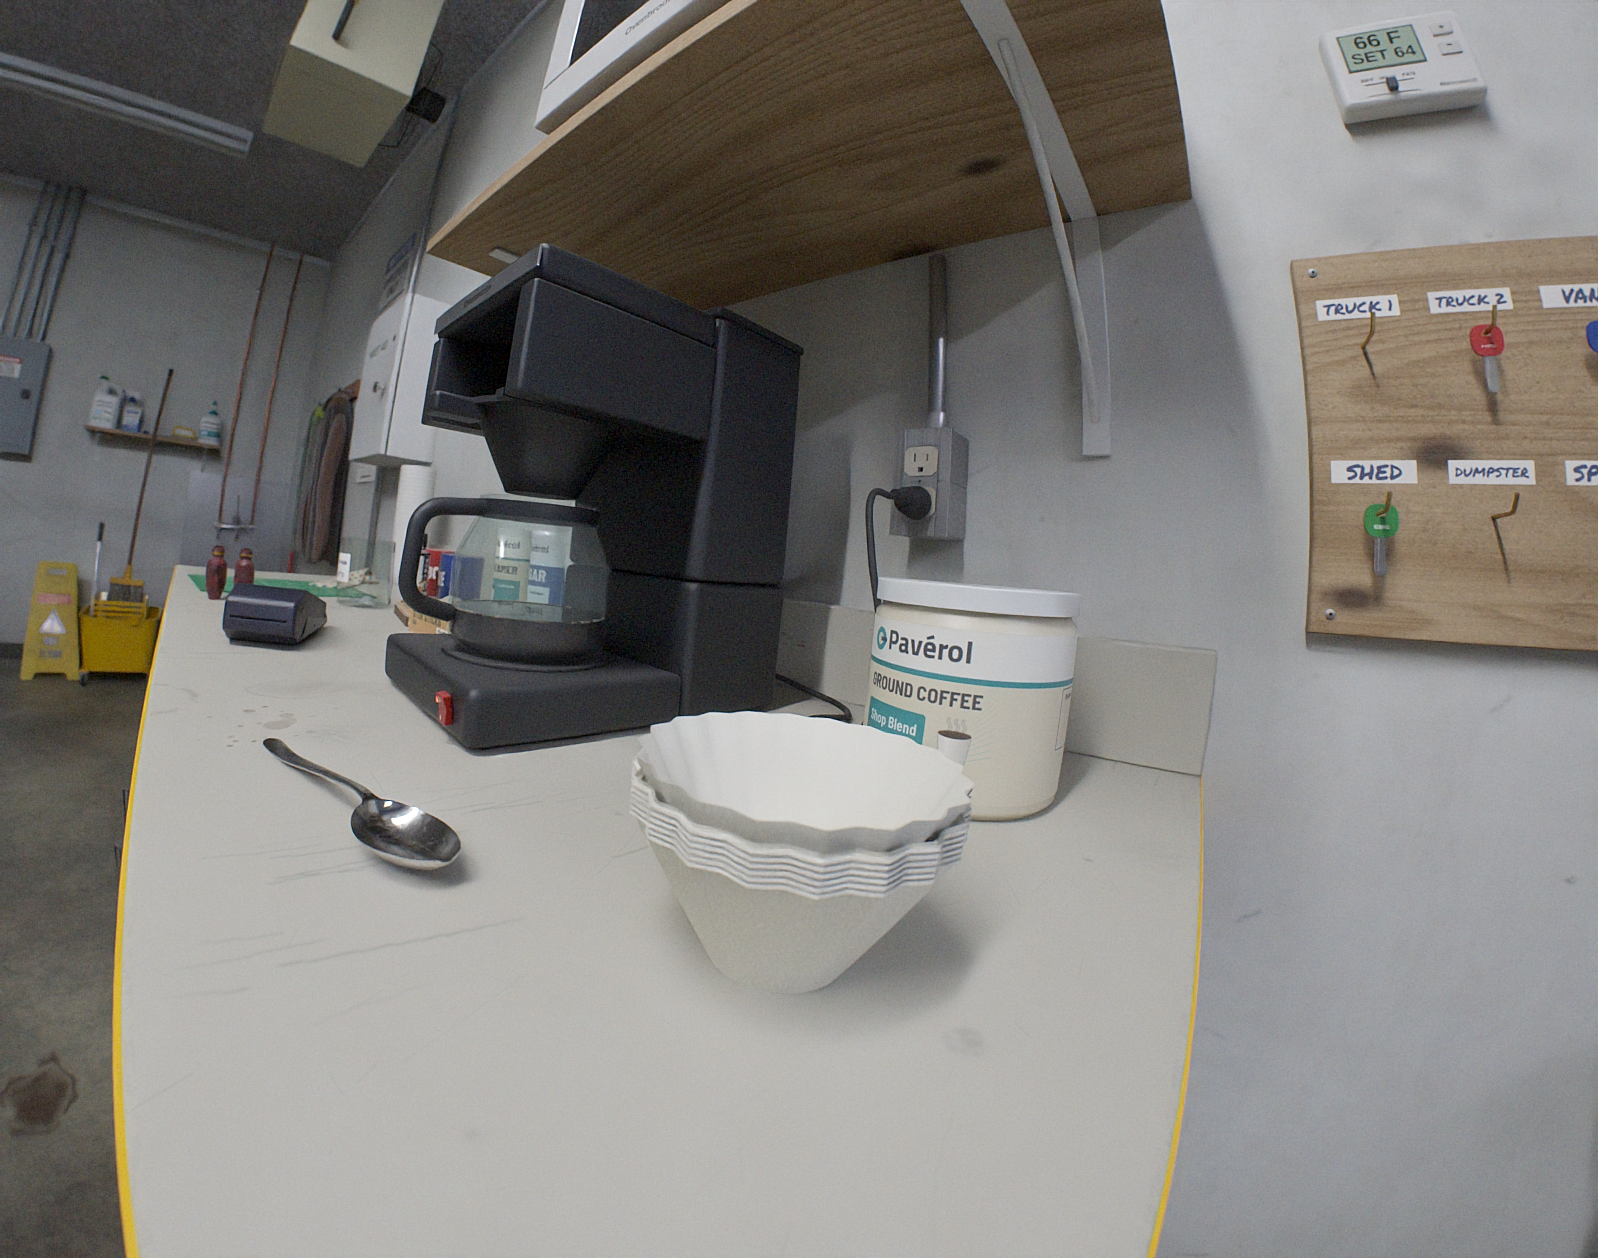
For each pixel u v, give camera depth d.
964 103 0.373
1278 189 0.356
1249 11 0.356
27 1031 0.592
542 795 0.303
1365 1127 0.206
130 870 0.158
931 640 0.324
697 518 0.476
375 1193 0.077
